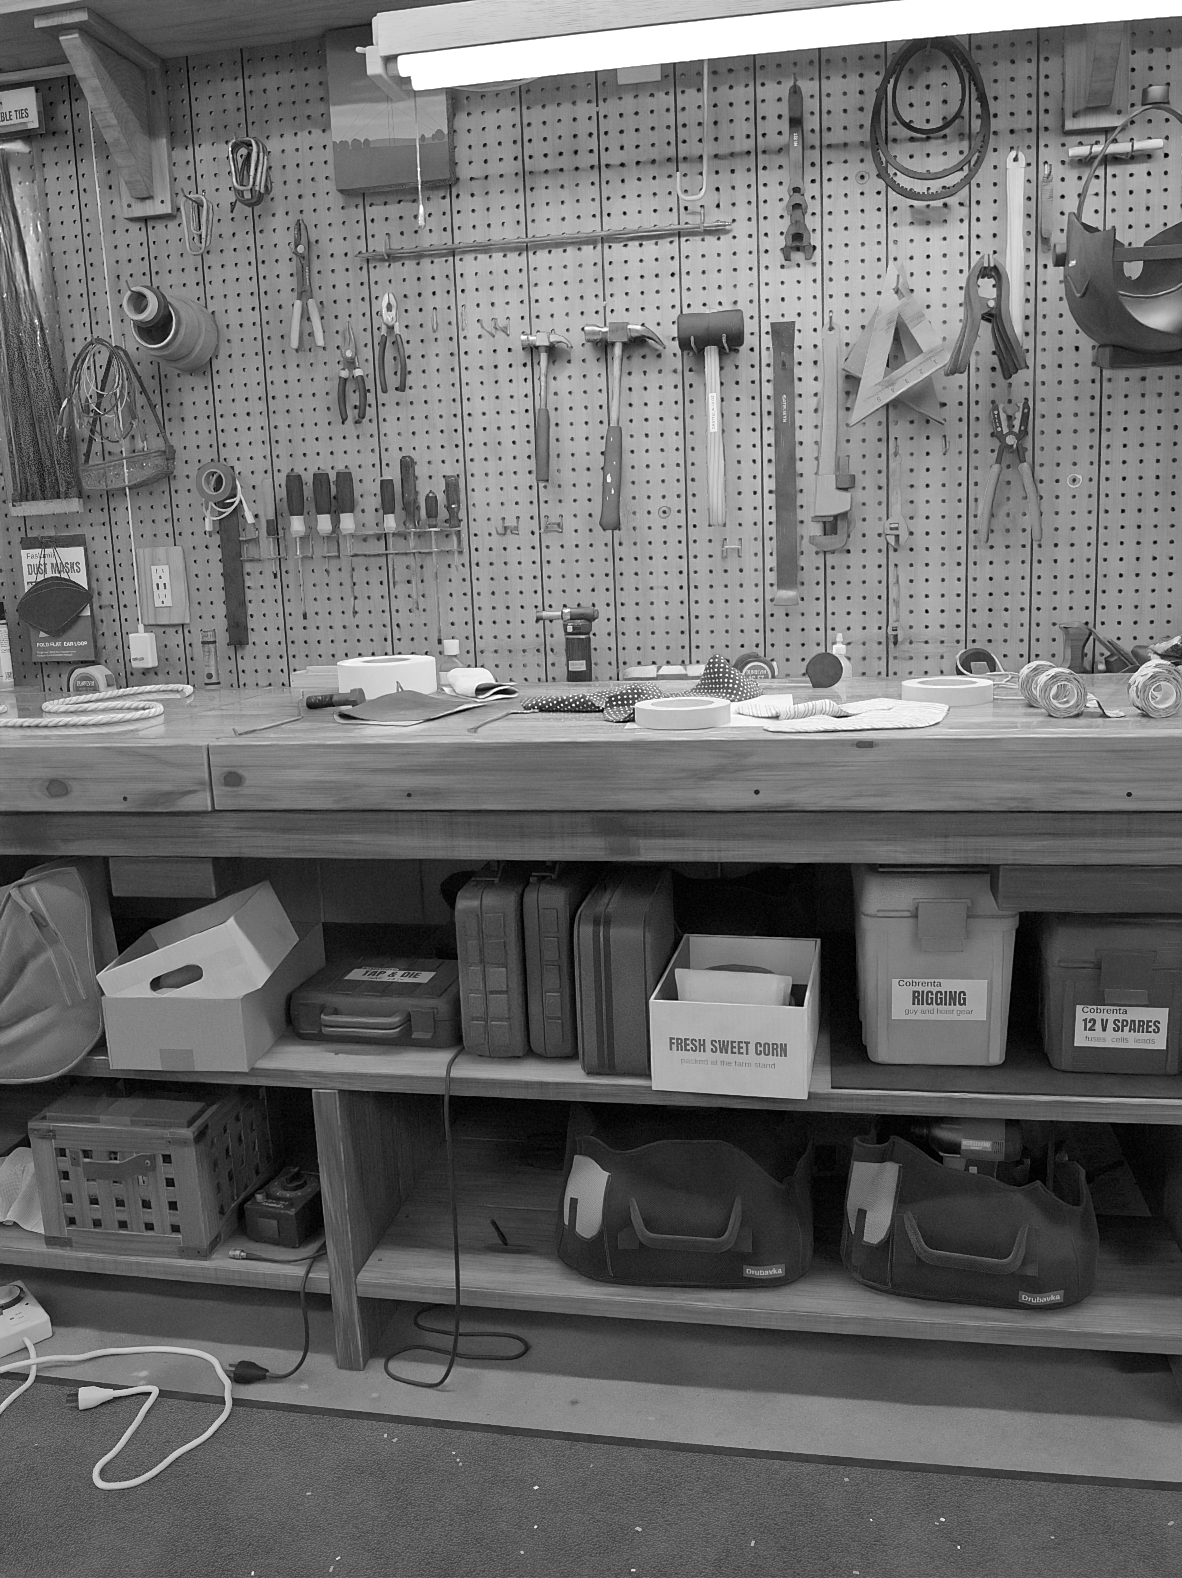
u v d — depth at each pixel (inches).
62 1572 56.10
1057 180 75.29
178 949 66.15
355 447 86.53
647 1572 55.26
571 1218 66.73
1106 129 74.00
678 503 83.27
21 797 65.30
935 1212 63.47
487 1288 67.83
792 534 81.72
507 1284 68.08
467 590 87.05
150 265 86.70
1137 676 59.60
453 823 61.85
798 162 76.00
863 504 82.10
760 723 61.63
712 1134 74.39
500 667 87.69
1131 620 79.48
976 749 56.09
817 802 57.87
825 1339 71.52
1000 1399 65.75
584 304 81.86
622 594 85.14
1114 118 73.34
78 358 85.33
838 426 80.46
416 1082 66.06
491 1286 67.94
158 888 65.77
